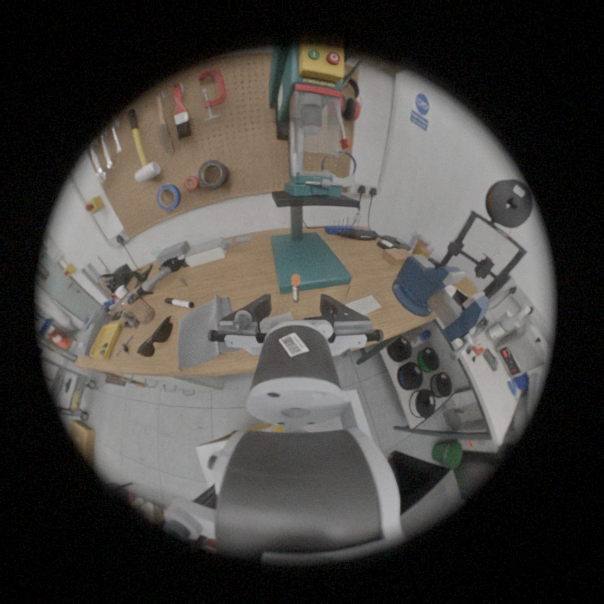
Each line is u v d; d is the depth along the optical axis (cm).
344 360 103.0
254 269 41.3
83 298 42.7
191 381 47.3
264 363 7.1
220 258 46.9
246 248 50.8
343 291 34.7
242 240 55.2
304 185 19.6
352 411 5.3
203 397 81.7
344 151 33.4
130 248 43.8
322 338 9.3
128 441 38.7
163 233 47.7
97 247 30.9
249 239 55.4
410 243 75.2
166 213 40.5
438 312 23.7
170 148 20.1
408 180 46.8
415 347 85.0
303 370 6.0
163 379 38.9
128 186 22.7
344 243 52.7
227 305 32.1
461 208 42.0
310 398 5.4
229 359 23.7
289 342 7.8
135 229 37.9
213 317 27.5
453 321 19.7
